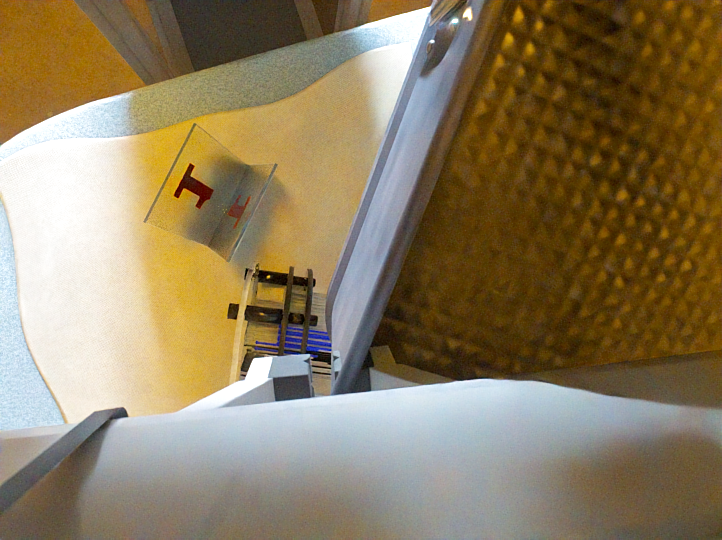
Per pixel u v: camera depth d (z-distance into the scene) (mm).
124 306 431
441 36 123
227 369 445
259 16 1054
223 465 58
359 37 458
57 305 422
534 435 59
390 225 110
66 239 423
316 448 60
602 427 59
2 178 413
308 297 348
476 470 53
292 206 451
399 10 1354
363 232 152
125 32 614
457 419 64
